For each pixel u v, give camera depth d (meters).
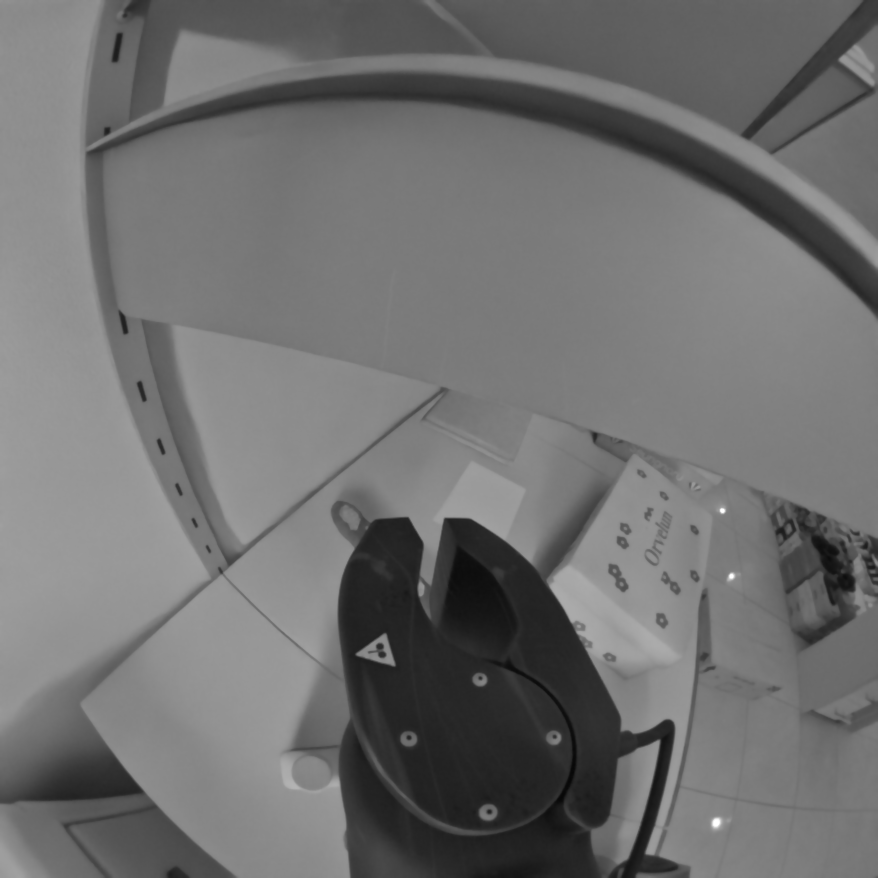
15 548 0.114
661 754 0.073
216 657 0.271
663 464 0.659
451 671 0.074
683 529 0.427
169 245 0.076
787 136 0.510
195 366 0.215
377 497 0.484
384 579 0.102
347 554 0.407
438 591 0.155
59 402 0.127
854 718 0.651
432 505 0.498
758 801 0.558
